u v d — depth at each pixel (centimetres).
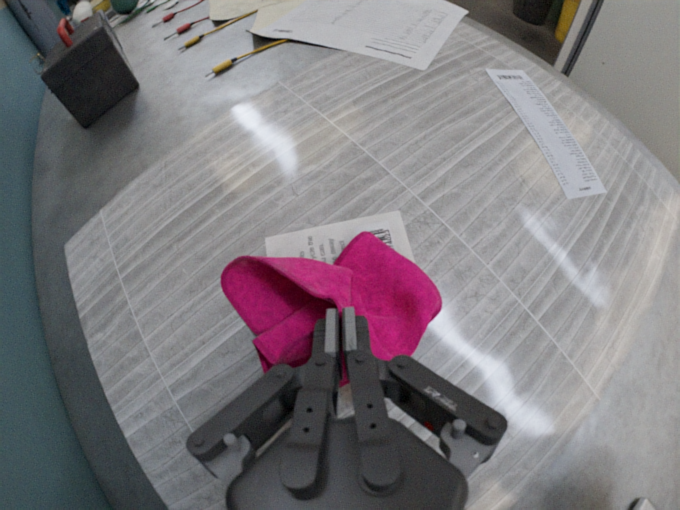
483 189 25.6
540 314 21.0
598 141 27.4
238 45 38.9
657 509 11.2
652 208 23.5
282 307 22.3
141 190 28.9
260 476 8.5
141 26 51.4
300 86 32.7
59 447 17.2
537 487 15.7
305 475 7.8
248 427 10.9
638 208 23.7
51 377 22.3
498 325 21.1
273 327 20.6
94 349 22.3
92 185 30.5
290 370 13.0
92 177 31.1
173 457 18.6
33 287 27.0
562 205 24.5
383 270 21.9
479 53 34.2
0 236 23.6
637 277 21.0
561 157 26.6
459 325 21.4
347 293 19.7
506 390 19.1
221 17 43.6
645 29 60.8
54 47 29.0
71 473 16.3
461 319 21.5
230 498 7.7
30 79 45.0
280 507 7.4
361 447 8.7
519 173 26.1
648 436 15.1
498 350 20.4
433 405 10.8
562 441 16.8
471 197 25.4
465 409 10.1
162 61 40.5
